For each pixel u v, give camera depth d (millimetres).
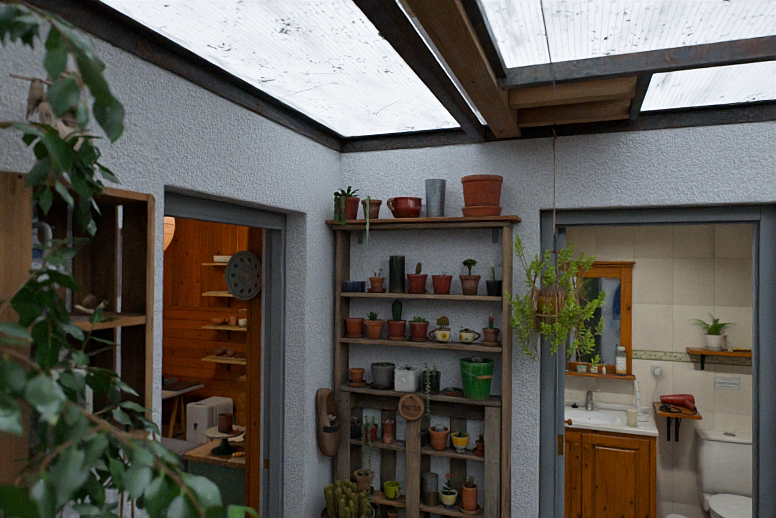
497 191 2084
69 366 831
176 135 1472
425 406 2167
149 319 1084
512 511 2168
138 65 1346
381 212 2387
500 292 2196
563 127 2107
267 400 2198
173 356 5248
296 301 2176
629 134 2032
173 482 578
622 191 2036
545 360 2223
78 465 487
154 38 1365
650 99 1848
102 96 548
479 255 2228
